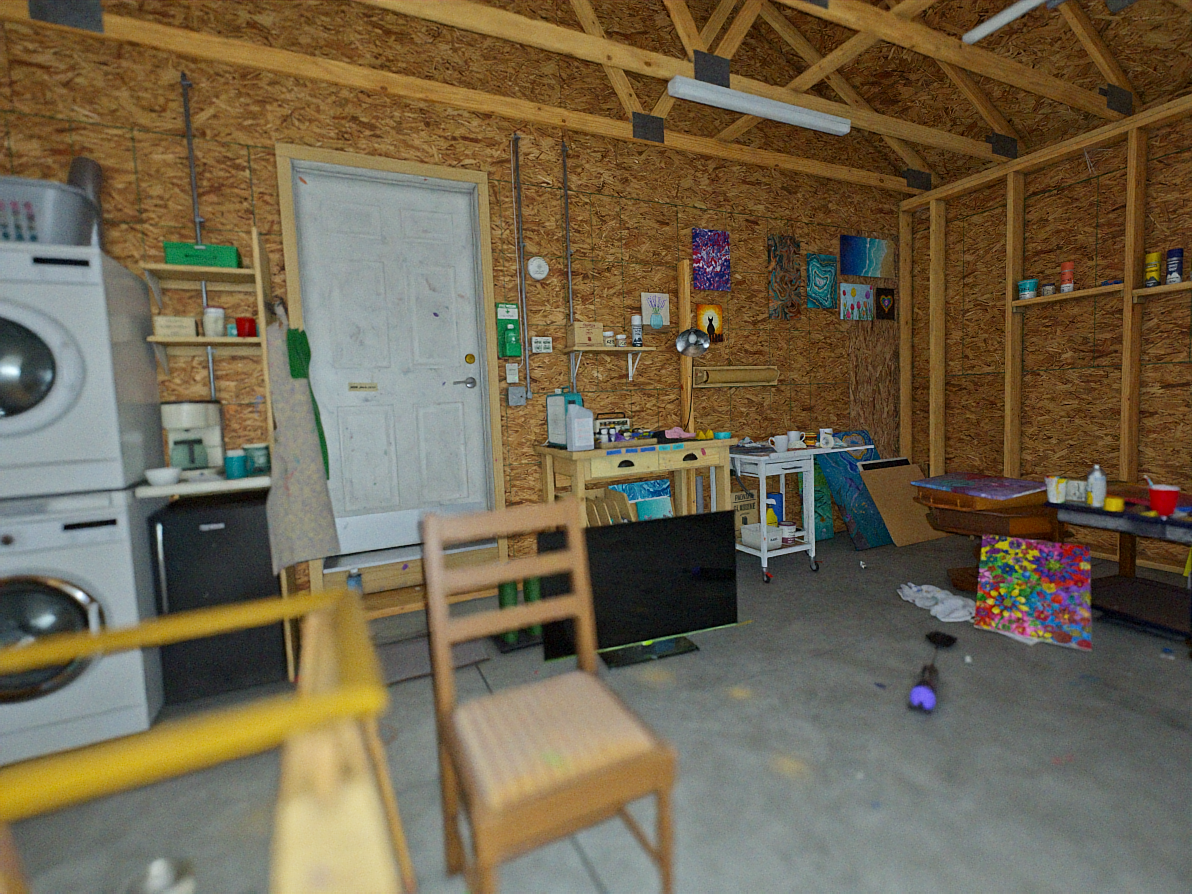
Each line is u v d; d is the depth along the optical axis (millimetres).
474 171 3027
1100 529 3614
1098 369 3566
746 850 1382
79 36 2315
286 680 2362
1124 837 1379
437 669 1262
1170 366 3263
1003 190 3988
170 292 2484
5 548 1817
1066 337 3708
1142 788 1540
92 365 1894
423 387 3087
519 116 2936
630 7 3414
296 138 2669
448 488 3169
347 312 2899
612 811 1297
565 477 3323
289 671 2344
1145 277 3270
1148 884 1250
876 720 1899
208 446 2389
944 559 3622
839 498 4036
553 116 3016
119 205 2394
